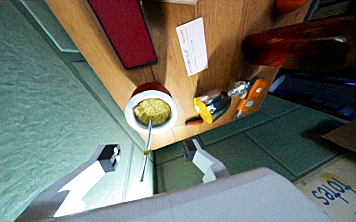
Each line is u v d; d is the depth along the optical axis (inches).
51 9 4.60
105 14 5.06
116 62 6.85
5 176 2.19
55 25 4.82
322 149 12.09
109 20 5.24
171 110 6.33
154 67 7.86
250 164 12.44
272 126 16.73
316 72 37.98
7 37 2.92
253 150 13.89
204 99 8.78
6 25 2.97
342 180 9.34
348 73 31.17
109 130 6.73
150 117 6.39
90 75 6.50
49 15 4.63
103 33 5.74
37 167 2.77
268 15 7.96
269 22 8.35
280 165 11.69
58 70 4.33
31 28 3.68
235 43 8.64
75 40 5.53
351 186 8.85
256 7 7.33
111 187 5.27
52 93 3.80
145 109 5.90
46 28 4.30
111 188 5.25
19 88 2.88
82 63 6.06
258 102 15.75
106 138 6.17
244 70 10.83
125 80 7.77
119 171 6.37
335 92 35.97
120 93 8.26
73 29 5.25
